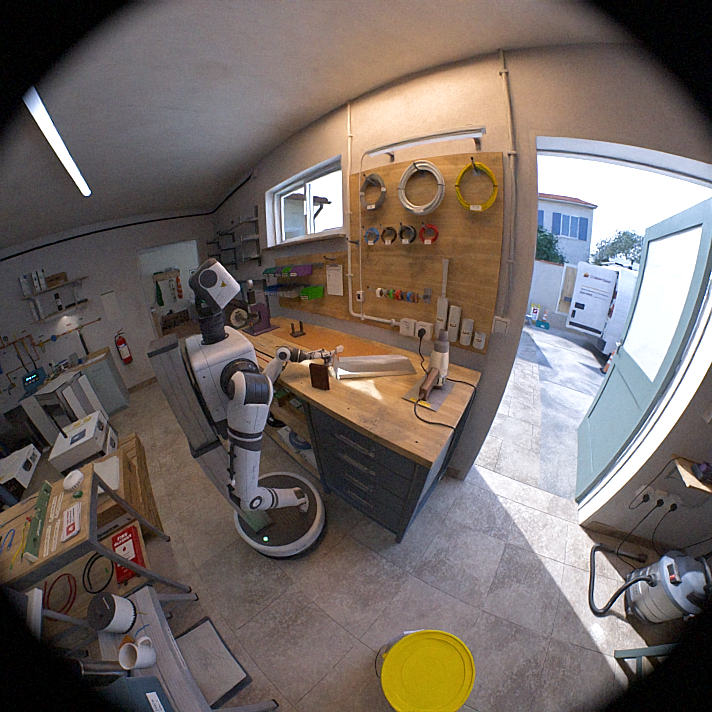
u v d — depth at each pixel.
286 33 0.264
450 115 0.582
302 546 0.823
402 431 0.688
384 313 1.289
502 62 0.292
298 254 1.601
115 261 1.646
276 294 1.709
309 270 1.511
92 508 0.360
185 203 1.986
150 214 1.801
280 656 0.400
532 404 2.040
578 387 2.218
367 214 1.090
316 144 1.071
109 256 1.553
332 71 0.524
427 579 0.776
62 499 0.286
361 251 1.219
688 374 0.322
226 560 0.808
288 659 0.393
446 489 1.310
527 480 1.234
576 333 4.398
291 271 1.466
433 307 1.078
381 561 0.900
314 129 1.017
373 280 1.248
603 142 0.272
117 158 0.595
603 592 0.356
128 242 1.706
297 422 1.251
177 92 0.383
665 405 0.437
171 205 1.863
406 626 0.557
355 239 1.210
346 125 0.890
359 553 0.949
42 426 0.900
